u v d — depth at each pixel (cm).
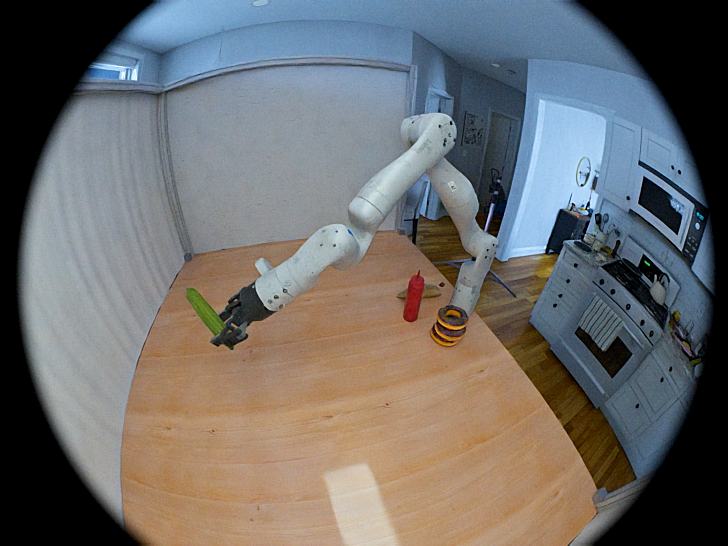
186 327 73.8
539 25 71.0
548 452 41.1
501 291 244.3
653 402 56.9
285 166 108.1
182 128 78.7
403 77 95.2
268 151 101.5
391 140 115.1
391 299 93.3
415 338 77.3
